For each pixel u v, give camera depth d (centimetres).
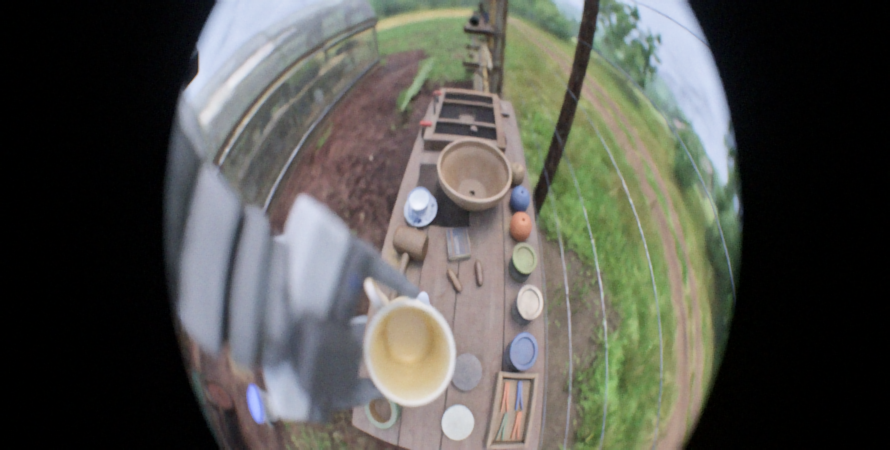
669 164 315.5
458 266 70.1
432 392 15.3
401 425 37.7
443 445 35.2
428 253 65.6
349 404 10.1
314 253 6.9
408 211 72.9
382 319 16.6
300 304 6.2
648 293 122.1
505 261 64.2
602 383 90.3
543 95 338.1
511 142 98.2
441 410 41.0
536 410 38.9
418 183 81.6
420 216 72.4
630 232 167.2
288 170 193.8
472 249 66.6
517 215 65.7
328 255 7.6
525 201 69.7
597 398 83.4
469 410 41.0
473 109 109.0
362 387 12.5
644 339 93.5
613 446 44.6
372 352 15.3
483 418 39.5
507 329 52.9
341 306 8.6
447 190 63.1
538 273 61.7
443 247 66.9
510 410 39.6
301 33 263.6
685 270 115.3
